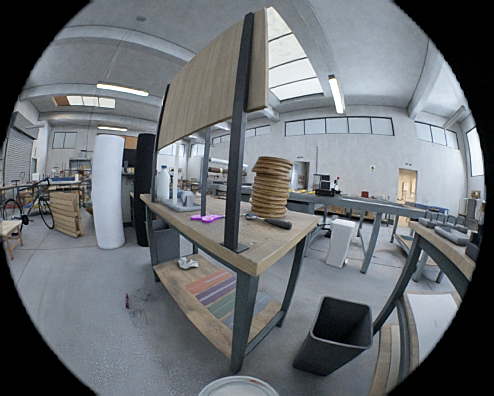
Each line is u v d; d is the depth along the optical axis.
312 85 3.914
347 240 1.433
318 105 4.909
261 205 0.612
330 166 5.006
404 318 0.169
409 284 0.703
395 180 3.247
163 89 4.285
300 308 0.923
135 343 0.415
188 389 0.234
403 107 2.475
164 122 0.643
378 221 1.186
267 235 0.399
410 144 2.617
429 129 1.803
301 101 4.923
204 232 0.386
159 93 4.518
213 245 0.335
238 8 1.258
